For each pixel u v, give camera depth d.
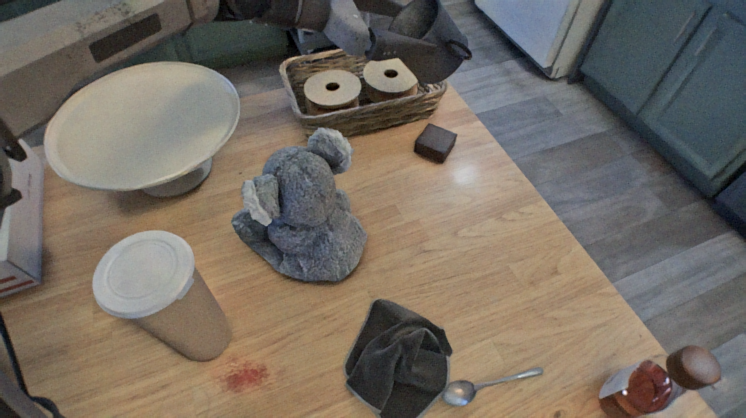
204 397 0.486
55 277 0.572
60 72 0.233
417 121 0.777
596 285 0.584
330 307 0.556
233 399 0.486
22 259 0.536
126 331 0.530
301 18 0.441
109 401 0.480
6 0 0.241
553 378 0.508
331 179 0.490
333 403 0.486
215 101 0.635
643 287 1.603
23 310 0.542
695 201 1.864
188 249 0.391
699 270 1.653
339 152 0.487
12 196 0.210
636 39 1.884
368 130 0.748
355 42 0.435
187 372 0.502
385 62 0.779
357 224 0.567
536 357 0.523
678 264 1.667
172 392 0.488
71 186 0.667
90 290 0.562
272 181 0.453
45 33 0.226
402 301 0.564
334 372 0.507
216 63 2.327
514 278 0.588
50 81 0.230
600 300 0.571
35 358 0.506
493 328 0.544
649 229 1.766
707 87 1.659
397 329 0.509
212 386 0.493
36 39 0.221
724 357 1.446
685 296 1.584
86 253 0.595
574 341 0.536
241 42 2.200
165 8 0.291
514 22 2.319
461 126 0.772
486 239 0.626
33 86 0.222
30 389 0.485
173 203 0.652
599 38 2.058
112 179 0.539
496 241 0.624
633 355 0.527
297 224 0.500
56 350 0.513
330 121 0.686
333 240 0.530
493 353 0.525
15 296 0.554
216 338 0.483
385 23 2.680
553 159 1.997
